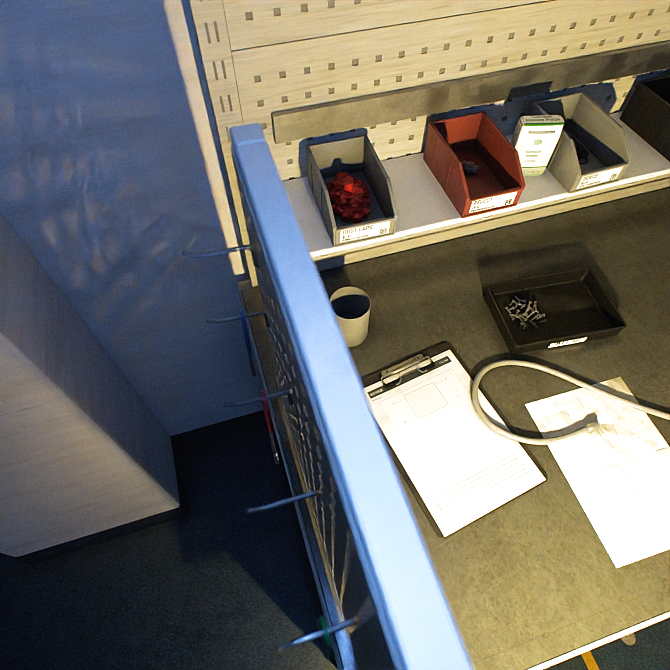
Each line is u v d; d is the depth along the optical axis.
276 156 0.830
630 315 1.038
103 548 1.577
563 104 0.900
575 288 1.073
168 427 1.626
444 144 0.810
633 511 0.817
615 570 0.768
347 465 0.281
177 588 1.513
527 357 0.981
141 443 1.296
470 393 0.934
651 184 1.233
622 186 1.120
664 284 1.084
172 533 1.602
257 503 1.654
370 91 0.785
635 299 1.061
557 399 0.930
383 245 1.035
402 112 0.821
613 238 1.161
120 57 0.690
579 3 0.771
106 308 1.086
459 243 1.153
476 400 0.913
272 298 0.445
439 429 0.894
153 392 1.424
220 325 1.262
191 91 0.758
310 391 0.329
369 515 0.266
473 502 0.822
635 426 0.900
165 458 1.520
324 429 0.312
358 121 0.809
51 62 0.669
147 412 1.447
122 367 1.280
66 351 0.945
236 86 0.713
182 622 1.463
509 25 0.765
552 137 0.813
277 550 1.573
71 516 1.344
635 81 0.938
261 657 1.415
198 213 0.951
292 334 0.354
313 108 0.767
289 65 0.711
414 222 0.815
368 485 0.275
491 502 0.822
